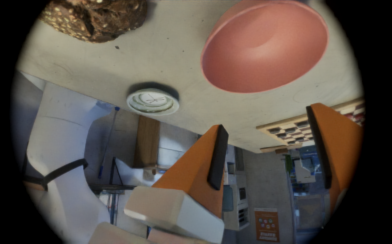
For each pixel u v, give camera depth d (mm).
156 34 172
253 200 2800
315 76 234
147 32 169
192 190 53
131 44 185
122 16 124
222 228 61
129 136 1765
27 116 1089
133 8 125
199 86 269
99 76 242
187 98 309
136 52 197
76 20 106
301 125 398
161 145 1531
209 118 407
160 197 51
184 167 64
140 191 58
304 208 2295
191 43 184
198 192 56
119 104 334
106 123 1607
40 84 401
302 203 2345
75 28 116
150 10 145
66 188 239
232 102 323
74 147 280
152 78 249
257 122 433
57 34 162
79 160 282
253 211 2731
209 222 55
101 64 216
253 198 2812
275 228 2380
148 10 145
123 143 1689
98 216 251
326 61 200
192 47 190
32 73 224
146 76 244
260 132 522
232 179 2522
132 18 133
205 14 149
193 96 301
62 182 239
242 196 2700
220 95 297
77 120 295
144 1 130
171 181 60
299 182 2431
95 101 328
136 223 1527
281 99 309
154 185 63
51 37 165
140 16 137
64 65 214
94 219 243
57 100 277
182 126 468
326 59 196
